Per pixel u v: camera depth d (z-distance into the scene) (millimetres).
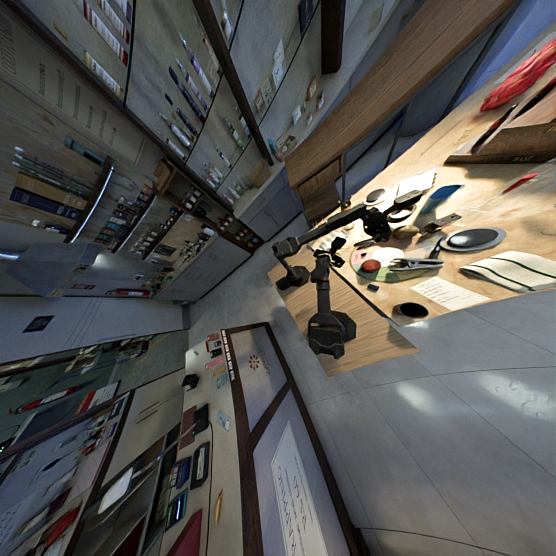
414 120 1608
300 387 1523
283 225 2288
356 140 958
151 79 1192
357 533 1159
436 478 1040
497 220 566
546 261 495
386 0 1275
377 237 420
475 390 1017
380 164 1794
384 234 410
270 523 833
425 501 1052
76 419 1799
